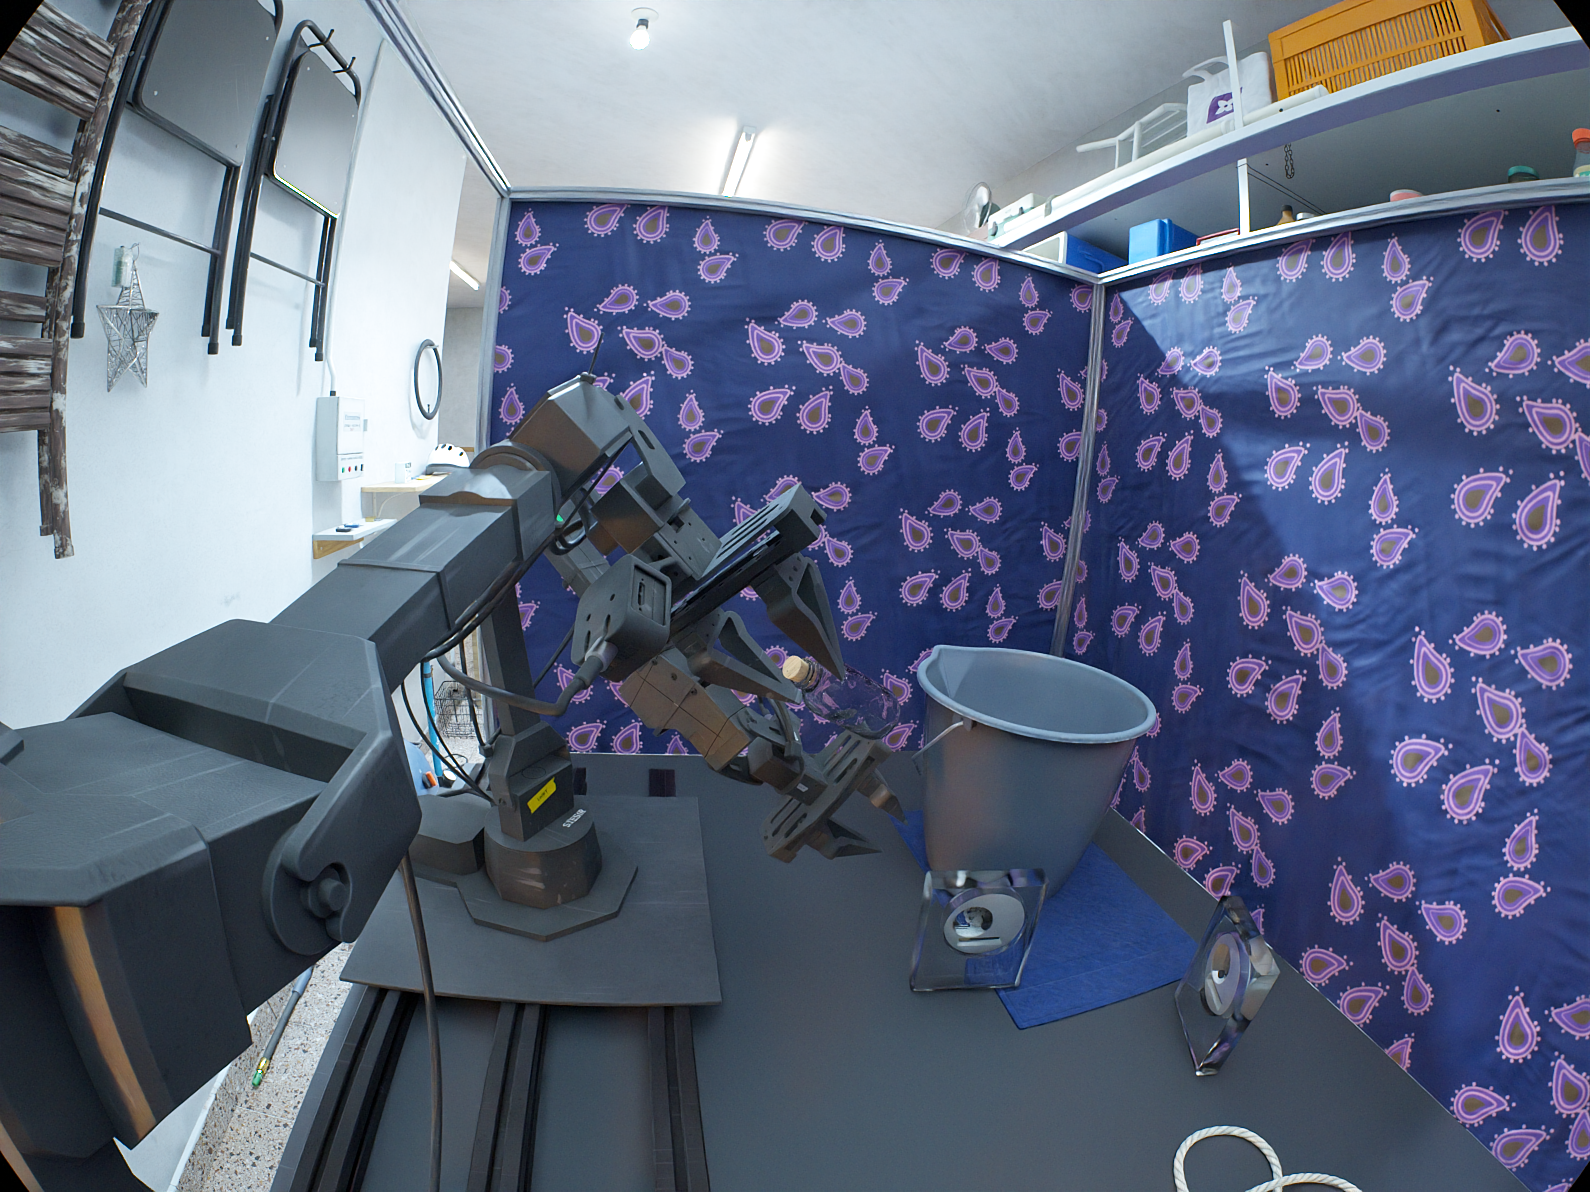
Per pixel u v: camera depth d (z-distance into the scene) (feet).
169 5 1.296
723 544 1.239
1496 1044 0.909
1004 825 2.238
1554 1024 0.726
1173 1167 1.173
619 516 1.096
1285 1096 1.310
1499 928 1.059
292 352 4.290
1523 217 0.915
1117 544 3.377
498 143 8.253
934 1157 1.322
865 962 2.120
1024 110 6.687
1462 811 1.313
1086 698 2.792
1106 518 3.477
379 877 0.342
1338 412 1.897
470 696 1.902
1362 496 1.818
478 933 1.823
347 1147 0.954
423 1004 1.612
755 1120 1.433
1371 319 1.669
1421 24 1.575
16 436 1.489
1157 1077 1.515
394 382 6.752
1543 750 1.040
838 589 3.548
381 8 1.006
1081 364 3.498
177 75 1.660
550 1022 1.677
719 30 5.570
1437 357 1.411
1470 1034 1.024
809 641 1.228
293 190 3.364
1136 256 4.528
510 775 1.923
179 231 2.428
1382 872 1.594
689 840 2.554
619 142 8.645
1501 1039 0.898
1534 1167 0.528
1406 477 1.612
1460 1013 1.096
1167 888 2.528
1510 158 1.708
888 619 3.653
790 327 3.141
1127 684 2.588
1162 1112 1.376
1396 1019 1.345
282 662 0.393
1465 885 1.237
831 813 1.873
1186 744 2.764
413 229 6.389
